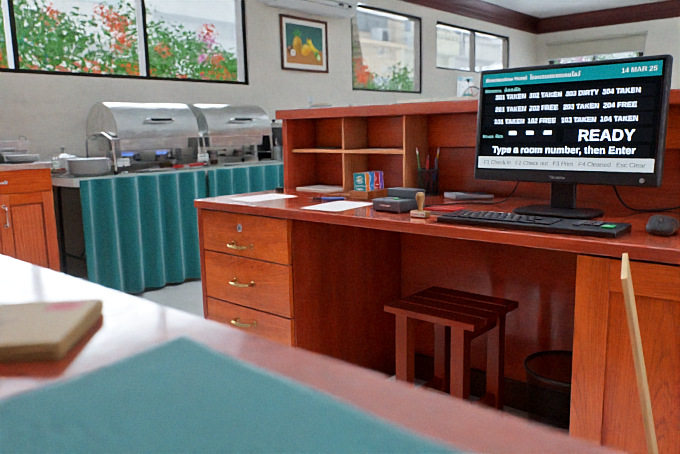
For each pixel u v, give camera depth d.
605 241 1.257
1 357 0.422
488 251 2.142
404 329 1.864
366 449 0.287
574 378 1.346
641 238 1.281
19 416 0.328
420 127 2.201
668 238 1.274
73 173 3.512
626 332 1.265
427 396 0.353
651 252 1.193
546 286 2.016
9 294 0.601
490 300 1.917
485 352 2.207
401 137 2.323
